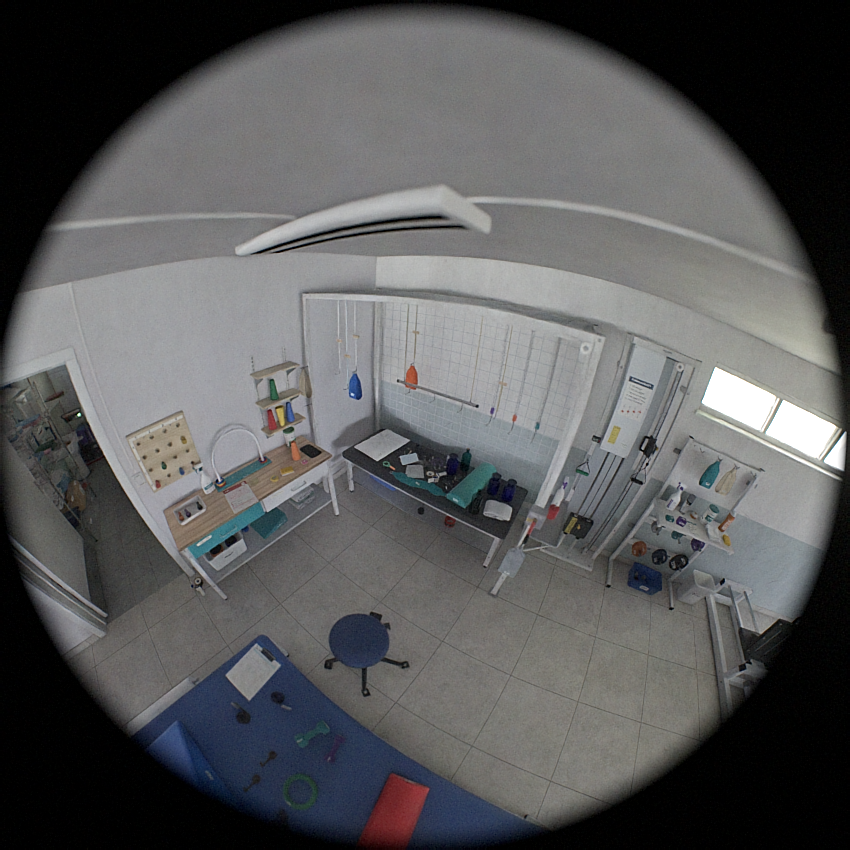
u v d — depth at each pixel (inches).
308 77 5.02
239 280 59.38
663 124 4.46
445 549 96.76
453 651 62.40
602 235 23.62
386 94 6.73
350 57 4.29
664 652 49.36
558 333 46.46
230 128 7.09
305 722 30.38
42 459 45.62
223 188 14.48
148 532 76.54
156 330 44.71
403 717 44.28
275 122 7.73
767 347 34.92
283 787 18.09
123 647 36.74
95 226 10.38
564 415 83.89
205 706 26.62
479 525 81.80
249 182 14.84
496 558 93.42
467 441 110.98
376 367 118.94
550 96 5.50
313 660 55.53
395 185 20.12
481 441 103.96
